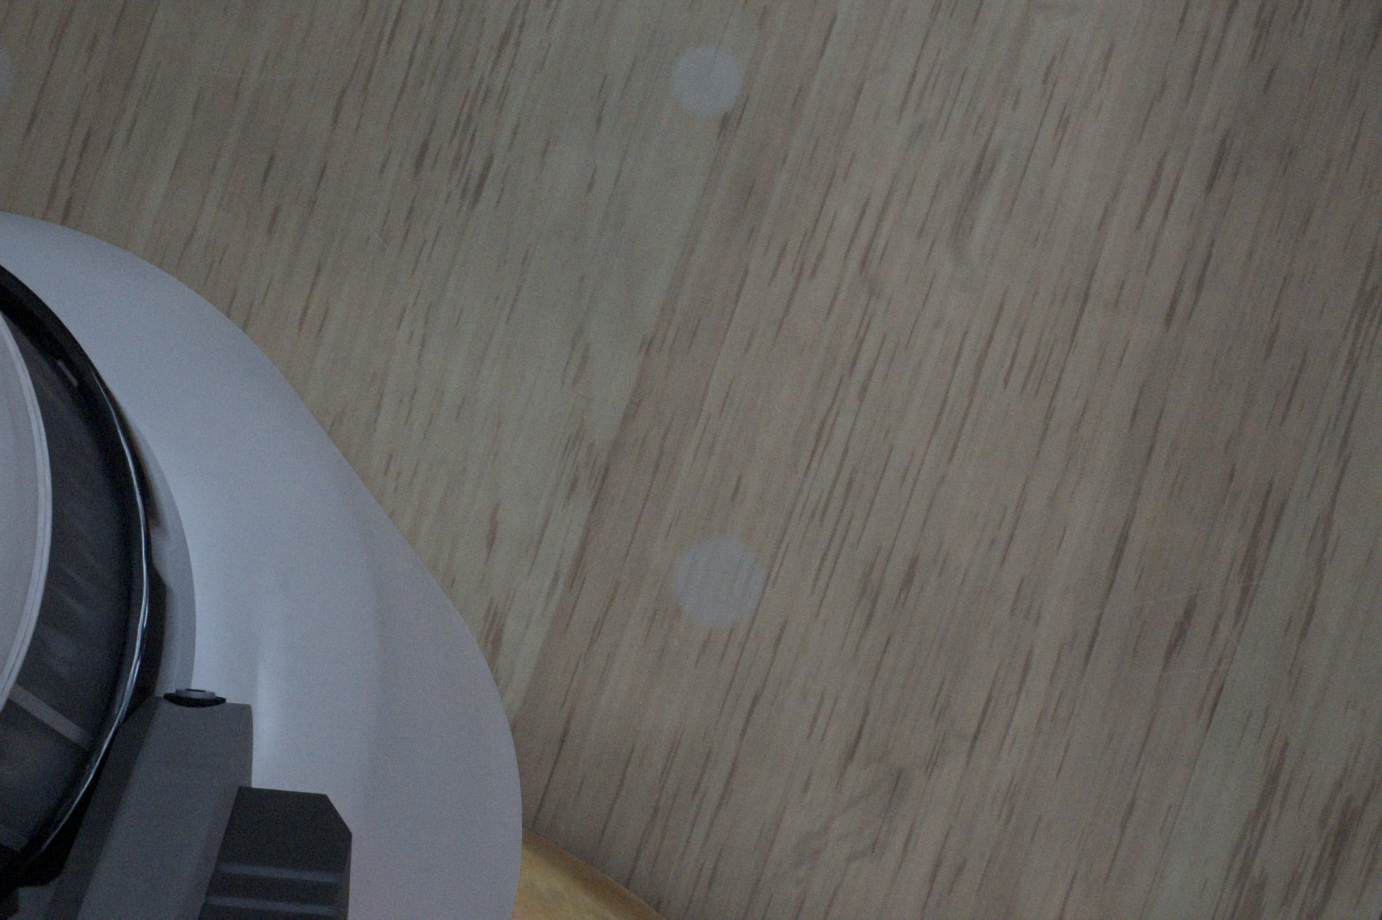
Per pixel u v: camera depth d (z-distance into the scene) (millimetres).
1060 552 621
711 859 617
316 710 231
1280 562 623
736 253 620
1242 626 622
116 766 204
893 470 620
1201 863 621
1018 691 620
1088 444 622
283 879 201
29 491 193
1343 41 626
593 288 619
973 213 622
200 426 233
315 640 232
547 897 584
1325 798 622
